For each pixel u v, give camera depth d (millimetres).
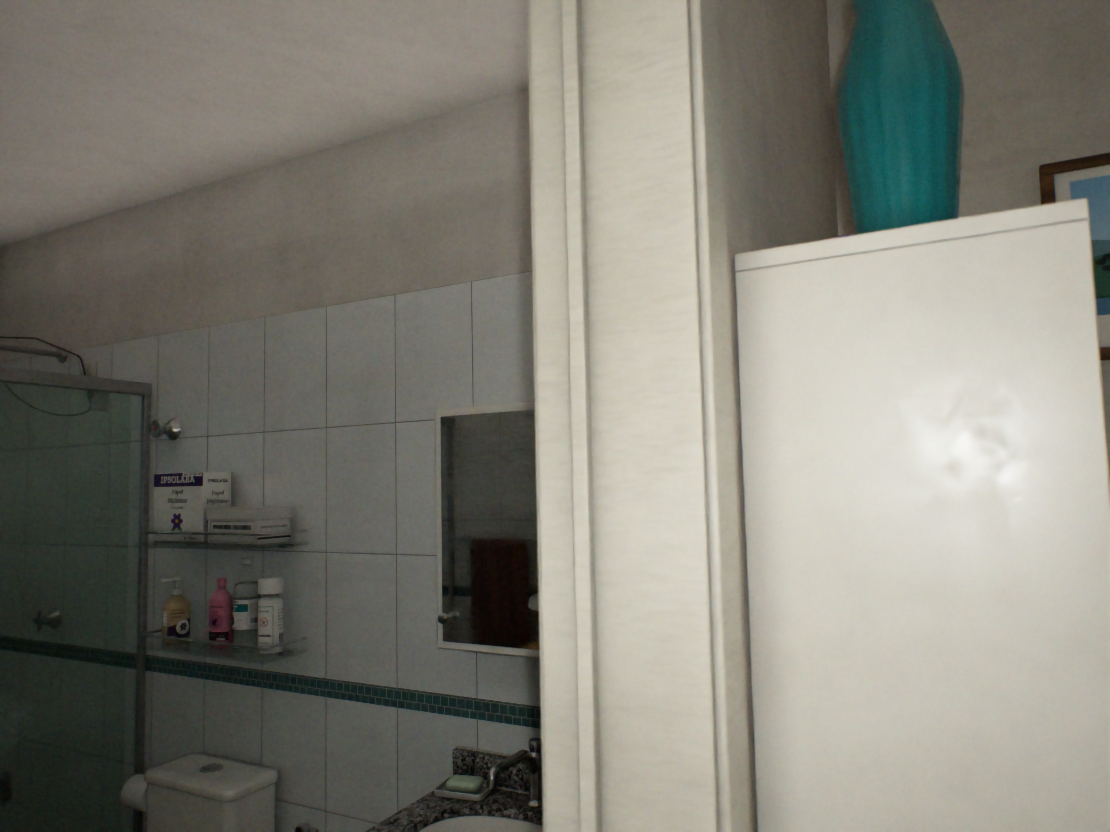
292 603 2171
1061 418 619
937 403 662
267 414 2262
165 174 2377
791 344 722
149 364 2534
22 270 2941
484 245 1944
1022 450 630
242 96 1917
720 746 616
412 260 2050
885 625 671
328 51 1729
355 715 2041
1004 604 630
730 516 661
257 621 2139
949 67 747
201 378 2408
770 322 733
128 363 2587
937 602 653
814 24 1399
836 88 1560
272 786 2103
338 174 2194
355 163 2166
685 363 640
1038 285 632
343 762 2051
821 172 1374
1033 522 624
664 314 652
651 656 639
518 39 1698
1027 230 638
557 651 680
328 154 2218
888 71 749
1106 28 1350
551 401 698
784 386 723
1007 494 634
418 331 2016
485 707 1853
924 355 669
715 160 681
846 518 691
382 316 2077
